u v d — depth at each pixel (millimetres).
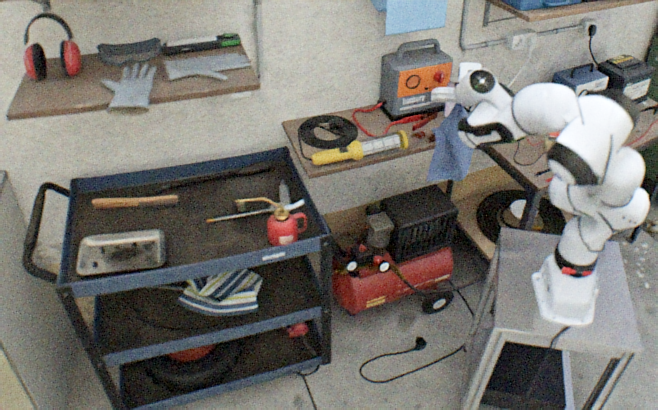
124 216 1247
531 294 1127
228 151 1549
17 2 1137
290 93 1570
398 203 1685
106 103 1003
